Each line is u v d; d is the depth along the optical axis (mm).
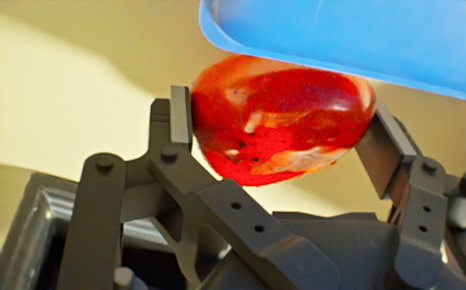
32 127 241
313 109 161
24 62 210
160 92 218
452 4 85
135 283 112
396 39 93
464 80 100
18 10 190
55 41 201
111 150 249
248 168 169
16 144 252
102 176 129
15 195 288
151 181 138
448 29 89
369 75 107
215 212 118
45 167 265
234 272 112
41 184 262
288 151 164
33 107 231
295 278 102
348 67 105
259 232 118
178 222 147
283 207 274
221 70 174
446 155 233
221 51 199
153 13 188
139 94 220
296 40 96
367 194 260
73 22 193
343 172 248
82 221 115
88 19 192
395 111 215
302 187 259
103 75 213
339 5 88
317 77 164
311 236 125
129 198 137
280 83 163
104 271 104
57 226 273
